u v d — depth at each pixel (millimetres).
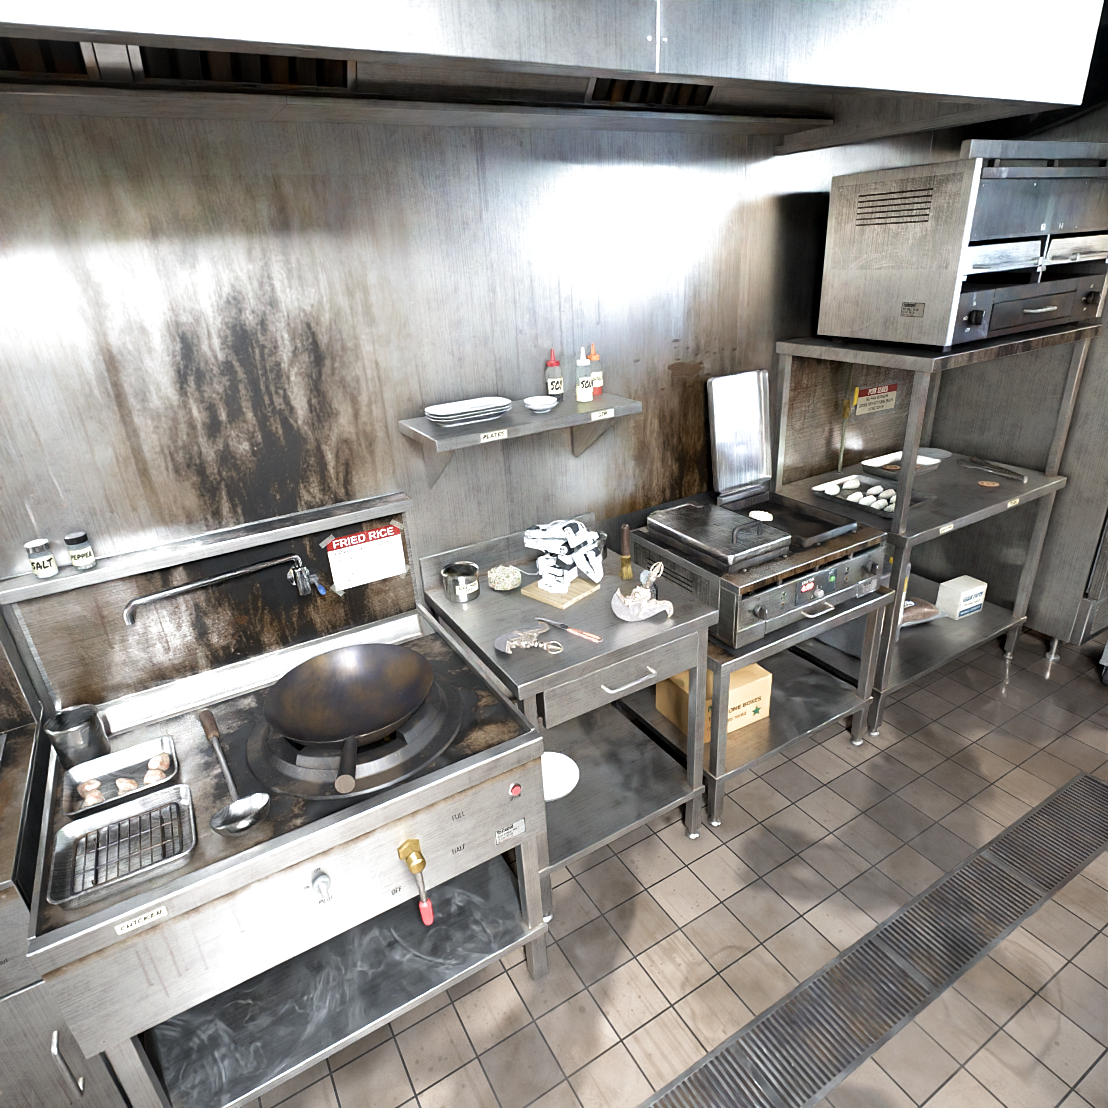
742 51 1060
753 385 2370
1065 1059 1538
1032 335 2260
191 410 1586
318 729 1532
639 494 2356
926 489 2581
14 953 1187
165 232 1457
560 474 2165
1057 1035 1583
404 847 1370
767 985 1724
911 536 2201
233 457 1664
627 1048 1607
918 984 1706
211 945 1226
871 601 2202
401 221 1687
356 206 1626
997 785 2291
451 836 1434
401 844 1373
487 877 1841
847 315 2248
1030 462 2746
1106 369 2452
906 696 2748
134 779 1422
